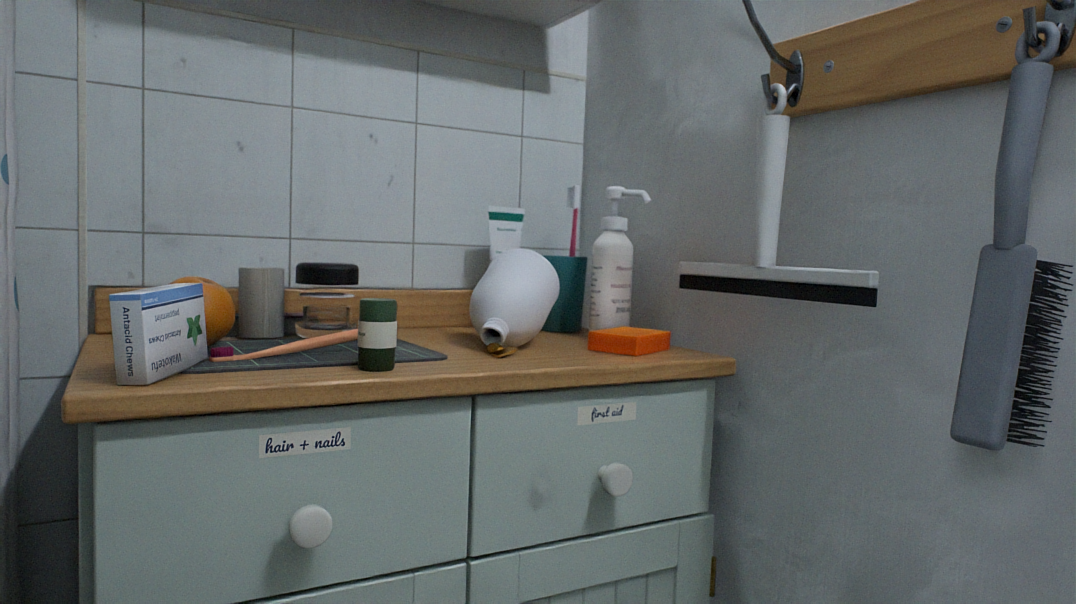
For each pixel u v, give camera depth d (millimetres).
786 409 737
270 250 853
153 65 779
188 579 530
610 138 1005
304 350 661
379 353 603
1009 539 550
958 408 497
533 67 1004
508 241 935
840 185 679
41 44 727
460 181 965
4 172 594
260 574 555
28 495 752
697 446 770
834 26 663
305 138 863
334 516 580
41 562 762
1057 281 495
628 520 731
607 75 1010
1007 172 481
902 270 626
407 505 611
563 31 1033
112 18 757
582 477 698
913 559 617
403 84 916
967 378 495
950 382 589
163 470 516
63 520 769
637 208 952
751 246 776
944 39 573
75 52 742
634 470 730
